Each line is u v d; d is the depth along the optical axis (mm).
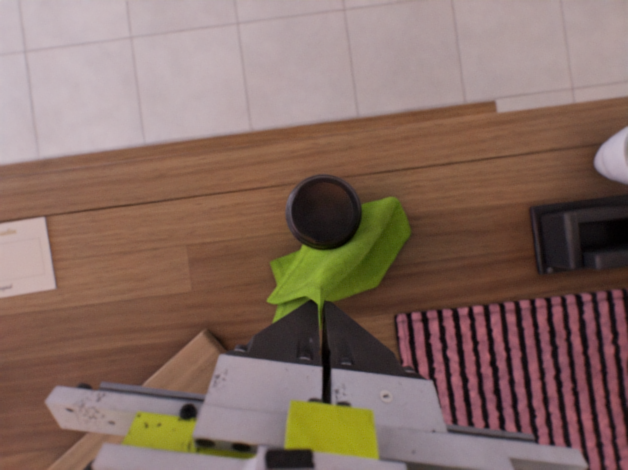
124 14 1294
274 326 156
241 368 124
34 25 1295
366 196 368
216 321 368
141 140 1292
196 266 369
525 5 1287
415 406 120
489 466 105
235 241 369
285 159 369
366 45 1289
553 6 1287
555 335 362
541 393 362
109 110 1293
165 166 369
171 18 1293
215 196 369
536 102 1286
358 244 255
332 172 368
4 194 370
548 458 119
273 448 92
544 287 367
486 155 368
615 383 362
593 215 335
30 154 1294
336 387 122
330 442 96
